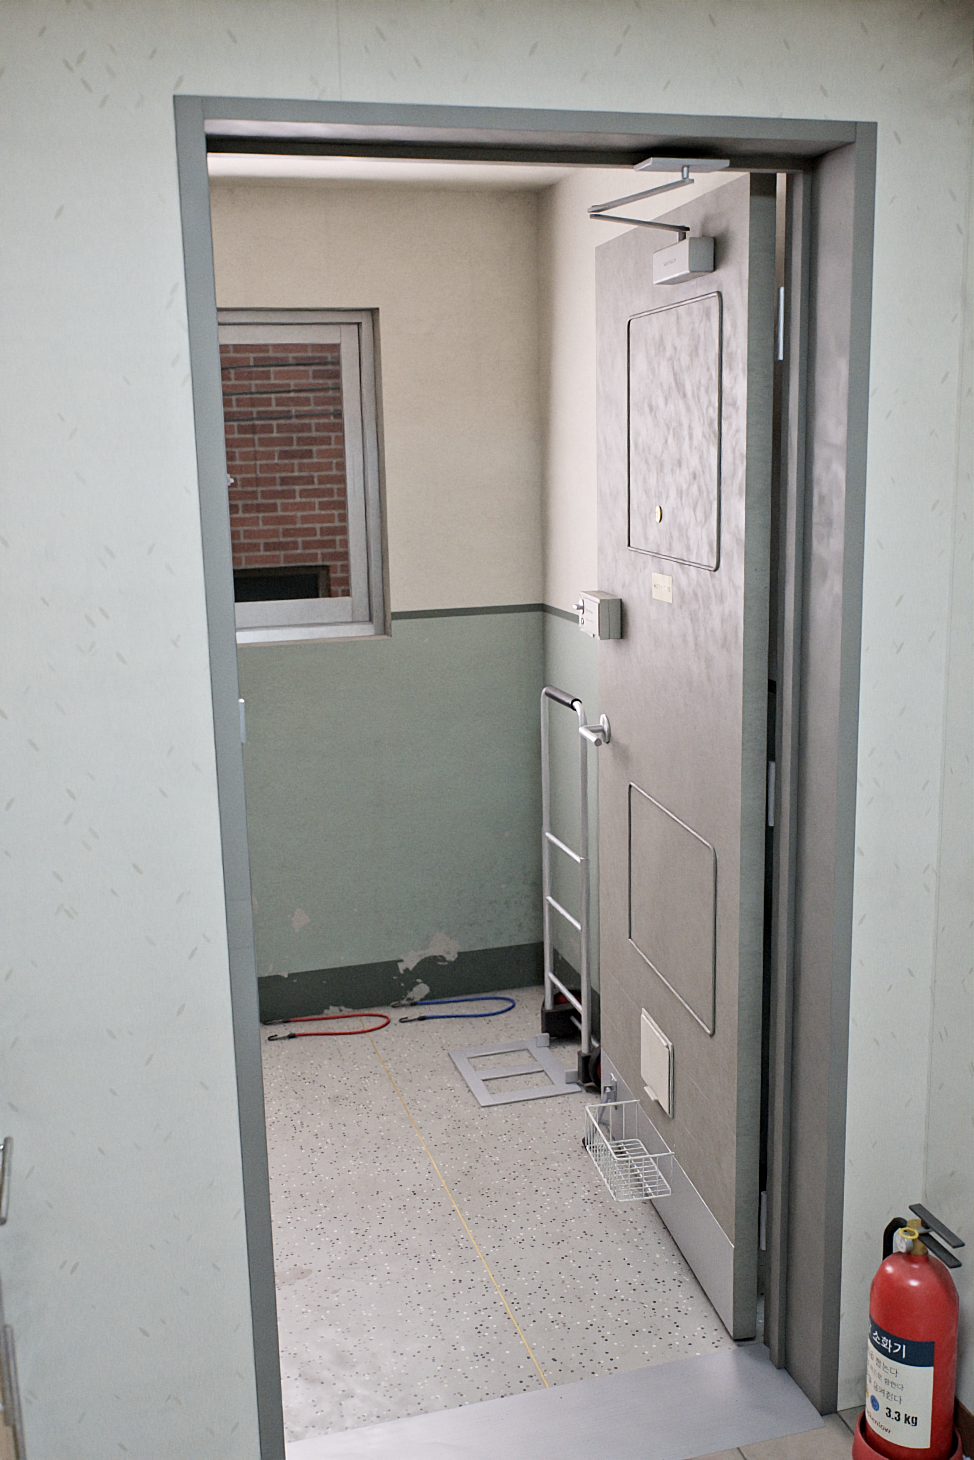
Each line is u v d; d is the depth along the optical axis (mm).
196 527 1869
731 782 2456
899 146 2037
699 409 2497
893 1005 2321
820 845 2274
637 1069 3150
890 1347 2237
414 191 3808
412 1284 2847
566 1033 3950
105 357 1798
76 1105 1975
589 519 3702
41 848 1894
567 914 3716
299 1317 2749
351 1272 2893
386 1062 3857
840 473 2125
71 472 1813
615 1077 3335
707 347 2438
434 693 4094
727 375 2355
